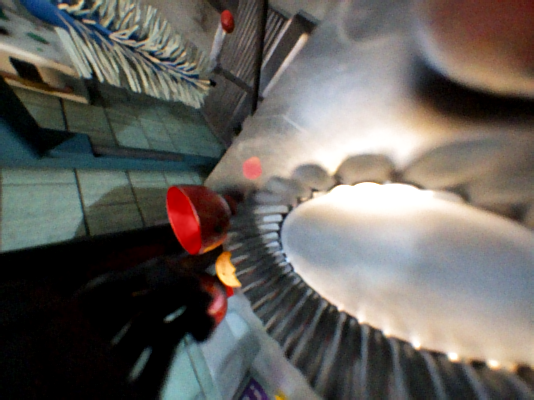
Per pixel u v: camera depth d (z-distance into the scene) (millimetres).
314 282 130
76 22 166
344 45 80
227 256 207
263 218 126
